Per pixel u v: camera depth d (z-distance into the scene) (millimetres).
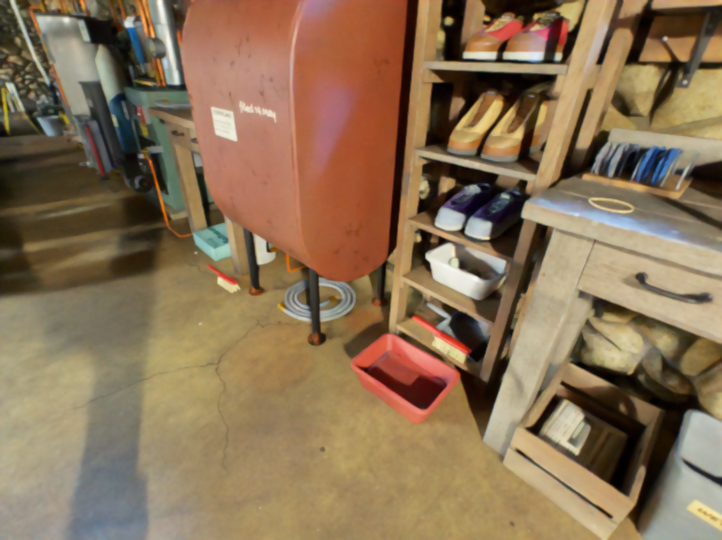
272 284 2076
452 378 1376
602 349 1356
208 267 2101
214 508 1051
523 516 1052
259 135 1195
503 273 1325
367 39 1117
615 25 1000
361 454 1201
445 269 1399
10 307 1840
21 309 1828
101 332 1692
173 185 2803
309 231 1256
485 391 1391
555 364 1337
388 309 1895
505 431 1159
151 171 2558
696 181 956
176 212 2844
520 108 1114
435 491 1105
